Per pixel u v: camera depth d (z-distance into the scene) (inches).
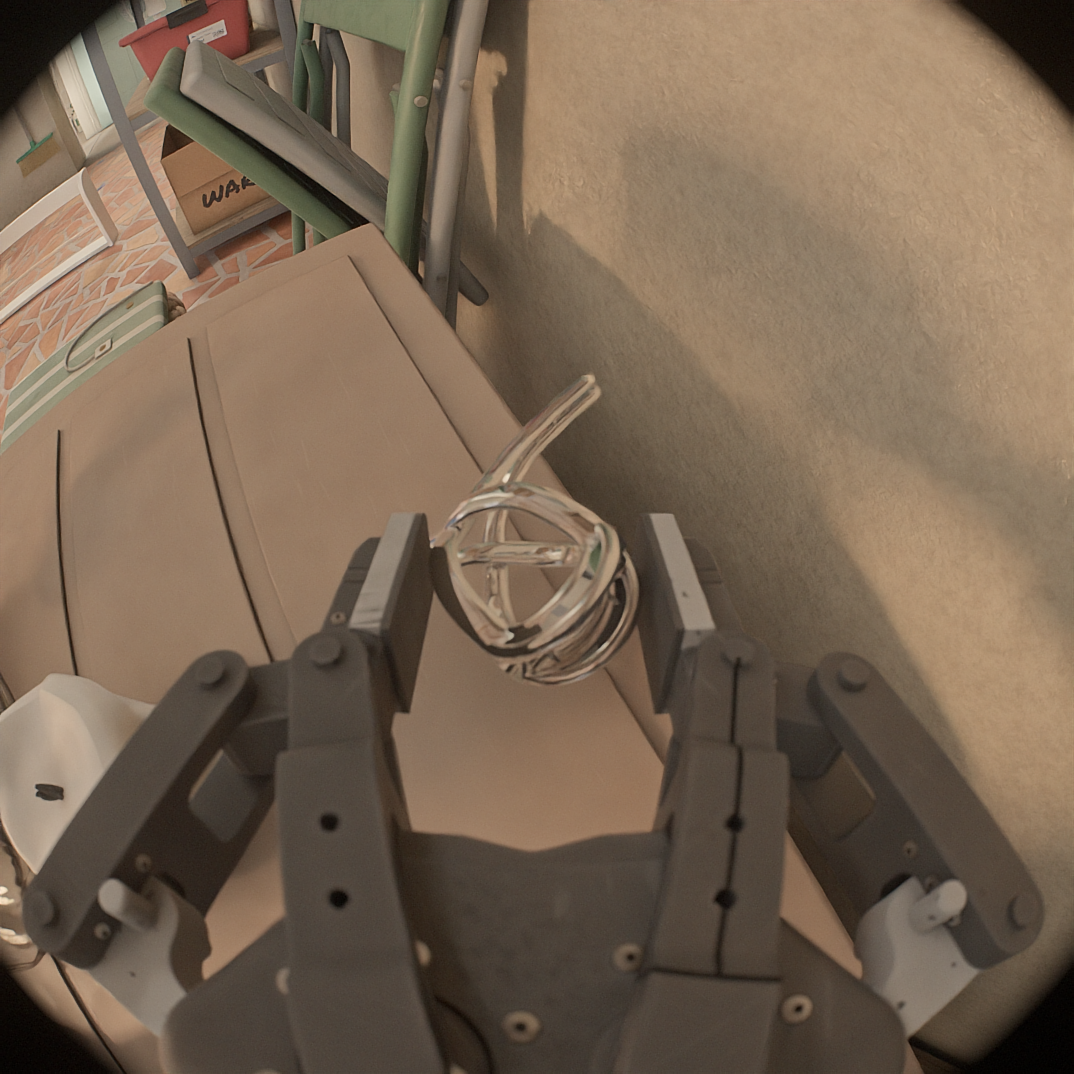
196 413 8.57
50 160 57.68
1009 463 5.65
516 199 15.34
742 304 9.65
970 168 3.81
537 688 6.85
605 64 8.22
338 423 8.43
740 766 2.12
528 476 8.20
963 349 5.62
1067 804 5.46
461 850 2.07
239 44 25.46
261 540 7.59
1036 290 3.95
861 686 2.64
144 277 43.55
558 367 19.77
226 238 41.33
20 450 8.52
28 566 7.26
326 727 2.50
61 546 7.58
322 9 11.66
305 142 10.69
